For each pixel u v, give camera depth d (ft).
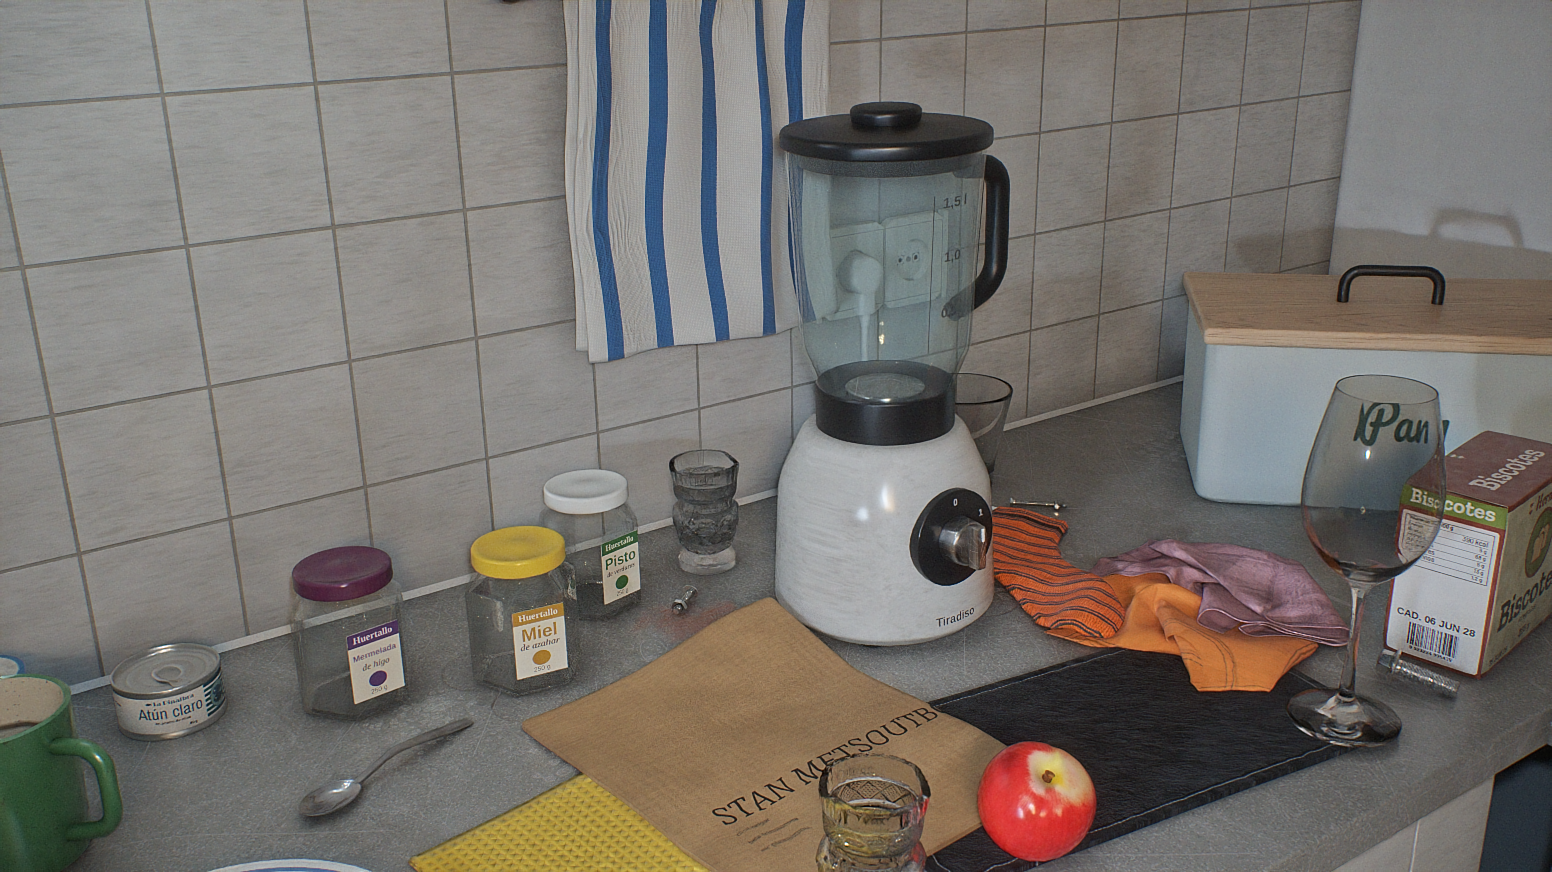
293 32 3.211
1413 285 4.466
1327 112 5.433
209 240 3.228
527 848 2.723
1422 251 5.405
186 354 3.267
